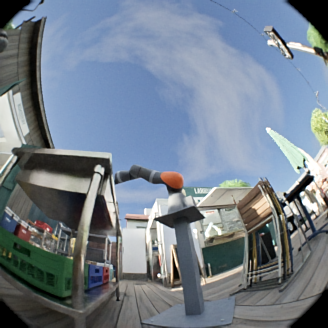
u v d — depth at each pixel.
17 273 0.122
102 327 0.208
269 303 0.176
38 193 0.470
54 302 0.112
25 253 0.318
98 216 0.634
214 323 0.220
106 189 0.544
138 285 1.968
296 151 1.513
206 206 3.304
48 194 0.476
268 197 0.816
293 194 0.989
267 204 0.806
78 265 0.236
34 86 1.393
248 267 0.690
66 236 2.616
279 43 0.620
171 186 1.145
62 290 0.182
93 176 0.482
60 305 0.114
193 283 0.552
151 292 1.256
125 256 3.366
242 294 0.470
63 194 0.477
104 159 0.532
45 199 0.510
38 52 0.910
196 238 2.476
